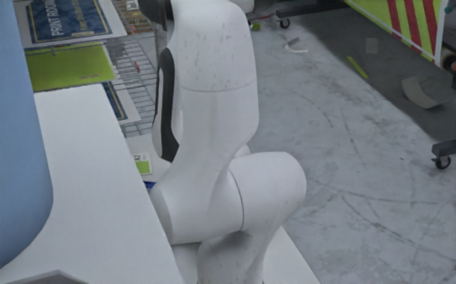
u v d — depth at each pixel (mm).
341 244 2734
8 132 380
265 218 979
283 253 1378
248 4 919
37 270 406
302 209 2933
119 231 435
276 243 1404
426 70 4081
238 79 869
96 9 2025
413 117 3601
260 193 959
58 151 518
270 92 3870
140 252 417
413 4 3162
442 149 3078
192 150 916
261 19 4827
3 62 366
